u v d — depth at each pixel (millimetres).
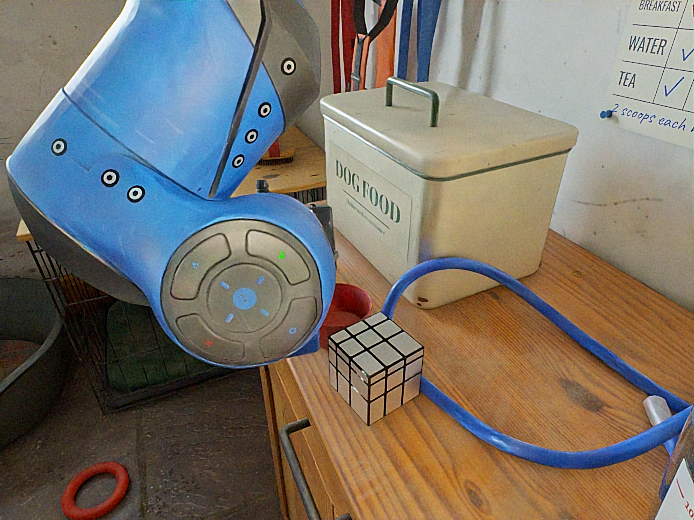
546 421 389
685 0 466
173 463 1272
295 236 211
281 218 209
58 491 1214
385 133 471
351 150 549
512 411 397
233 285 201
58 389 1427
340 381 401
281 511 1161
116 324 1635
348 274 568
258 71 226
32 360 1247
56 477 1246
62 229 224
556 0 599
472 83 778
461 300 524
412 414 395
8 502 1195
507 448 358
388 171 484
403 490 340
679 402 391
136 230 207
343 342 386
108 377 1451
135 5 220
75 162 216
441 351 457
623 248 590
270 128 251
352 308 498
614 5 533
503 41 695
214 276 198
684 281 530
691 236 512
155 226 203
